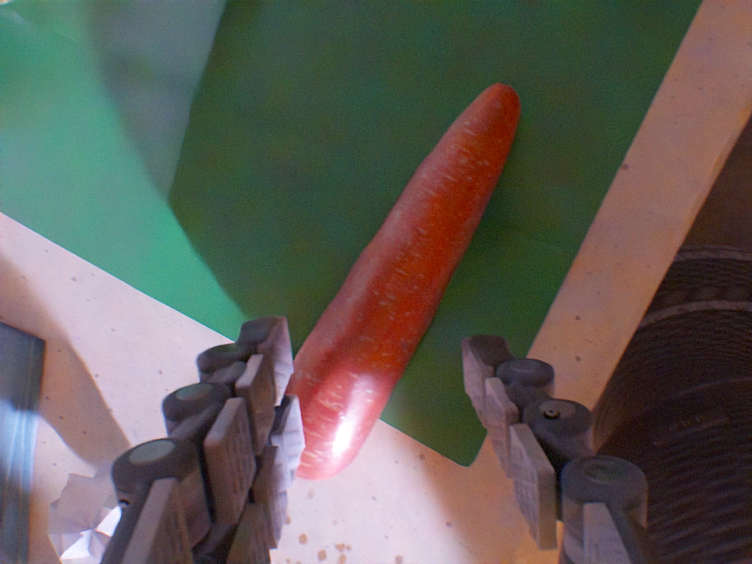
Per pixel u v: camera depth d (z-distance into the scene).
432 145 0.229
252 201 0.258
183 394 0.134
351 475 0.262
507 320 0.229
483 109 0.199
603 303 0.218
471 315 0.234
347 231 0.245
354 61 0.234
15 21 0.284
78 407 0.309
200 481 0.112
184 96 0.256
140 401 0.295
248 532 0.129
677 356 0.825
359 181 0.239
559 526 1.142
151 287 0.281
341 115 0.239
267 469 0.153
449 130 0.206
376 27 0.230
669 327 0.844
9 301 0.314
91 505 0.274
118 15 0.266
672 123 0.202
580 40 0.207
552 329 0.225
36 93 0.288
